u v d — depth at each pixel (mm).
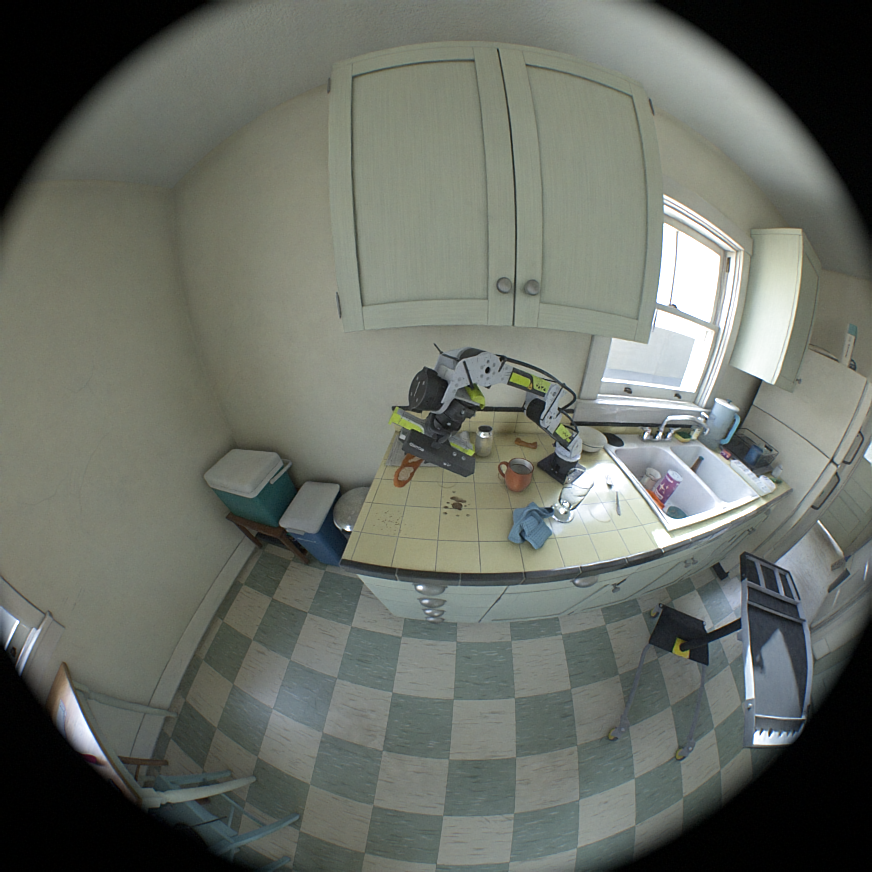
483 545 479
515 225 319
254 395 971
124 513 391
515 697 519
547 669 606
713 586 556
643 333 374
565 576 381
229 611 774
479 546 477
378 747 332
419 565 442
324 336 782
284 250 589
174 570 582
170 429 703
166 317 591
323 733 348
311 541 985
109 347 319
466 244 353
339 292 418
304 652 697
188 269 578
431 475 715
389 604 700
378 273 399
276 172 396
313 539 962
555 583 463
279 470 1062
